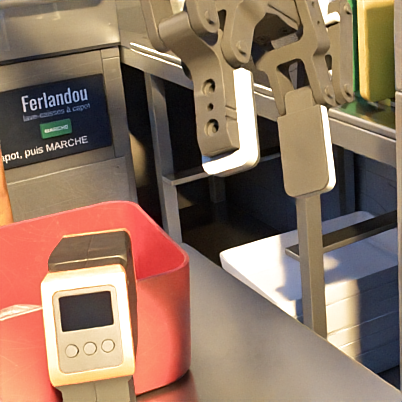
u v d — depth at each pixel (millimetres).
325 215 2340
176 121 2657
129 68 2513
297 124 362
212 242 2458
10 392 506
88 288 423
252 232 2516
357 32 1250
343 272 1850
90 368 418
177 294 549
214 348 616
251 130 307
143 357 550
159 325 548
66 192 1740
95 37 1683
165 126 1768
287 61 366
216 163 309
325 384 569
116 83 1755
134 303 474
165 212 1825
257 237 2481
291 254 1414
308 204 1341
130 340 423
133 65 1710
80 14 1652
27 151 1664
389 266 1870
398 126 925
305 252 1374
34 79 1645
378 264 1881
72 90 1691
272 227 2547
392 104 1220
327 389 563
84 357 418
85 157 1753
